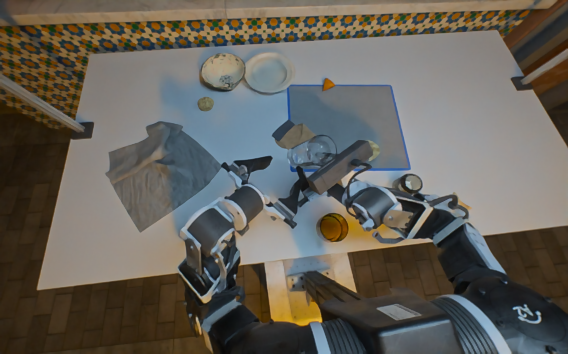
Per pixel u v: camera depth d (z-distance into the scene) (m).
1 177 1.520
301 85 0.842
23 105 1.269
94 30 0.893
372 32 1.008
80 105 0.789
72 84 1.151
